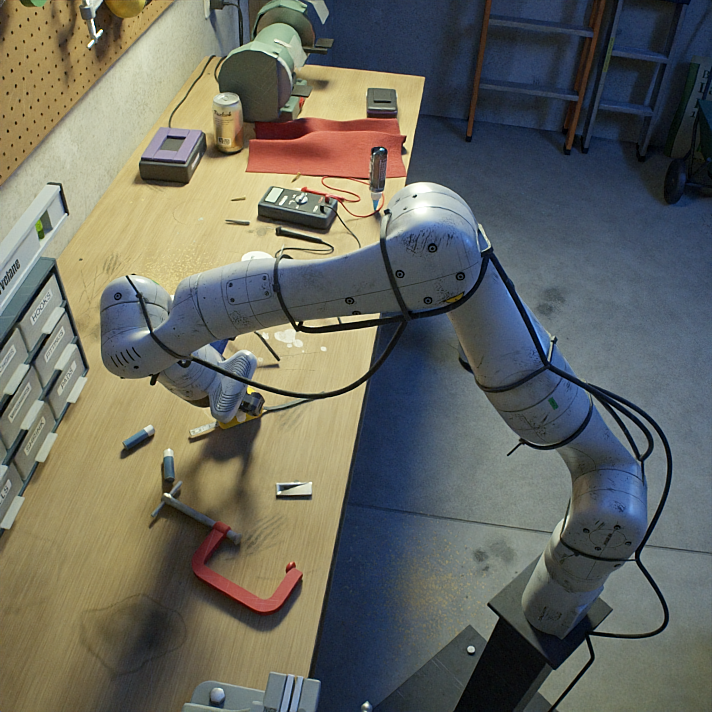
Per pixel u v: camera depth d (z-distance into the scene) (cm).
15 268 92.4
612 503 81.0
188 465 102.1
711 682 167.6
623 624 178.8
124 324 70.8
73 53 122.1
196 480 100.4
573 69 331.4
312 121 162.3
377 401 229.0
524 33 323.5
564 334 253.1
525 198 311.6
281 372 115.1
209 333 70.1
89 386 111.6
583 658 172.4
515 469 212.3
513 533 197.2
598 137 353.1
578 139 350.6
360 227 142.4
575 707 163.8
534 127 356.0
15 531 93.3
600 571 88.6
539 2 312.3
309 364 116.5
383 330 251.4
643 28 311.5
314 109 175.8
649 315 261.7
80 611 86.1
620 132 349.4
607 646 174.6
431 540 195.1
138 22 145.9
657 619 179.7
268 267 67.3
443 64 341.1
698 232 300.1
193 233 139.5
